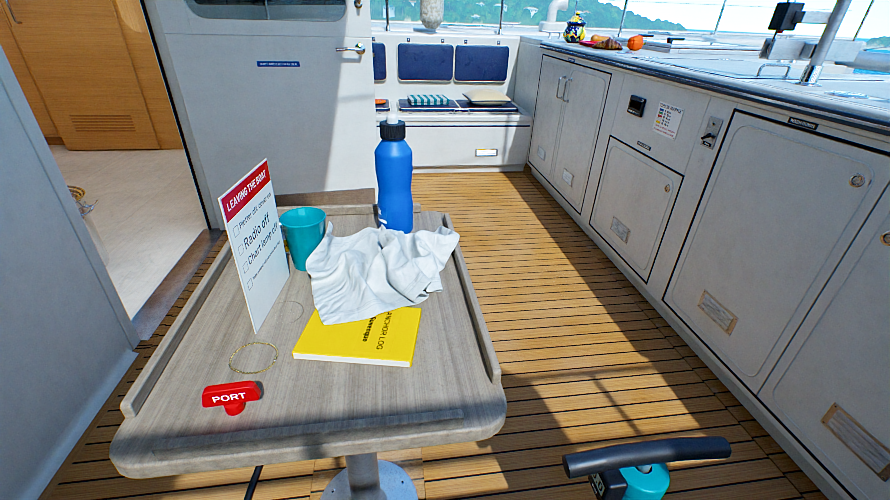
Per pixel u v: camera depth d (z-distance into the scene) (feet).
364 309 1.979
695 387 4.602
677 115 4.985
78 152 10.838
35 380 3.507
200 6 6.839
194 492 3.439
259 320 1.917
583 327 5.422
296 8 10.417
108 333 4.427
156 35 5.842
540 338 5.211
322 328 1.883
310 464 3.682
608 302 5.914
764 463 3.838
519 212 8.475
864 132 3.021
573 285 6.255
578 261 6.869
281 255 2.174
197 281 6.019
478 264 6.683
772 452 3.956
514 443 3.929
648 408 4.333
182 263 6.417
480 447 3.881
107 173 9.620
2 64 3.309
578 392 4.486
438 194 9.155
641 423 4.170
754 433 4.132
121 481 3.497
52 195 3.769
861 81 4.425
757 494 3.584
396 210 2.632
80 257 4.076
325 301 2.044
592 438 4.004
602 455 1.945
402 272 2.159
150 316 5.323
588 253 7.111
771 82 4.063
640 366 4.851
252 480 3.481
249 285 1.806
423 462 3.734
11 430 3.269
